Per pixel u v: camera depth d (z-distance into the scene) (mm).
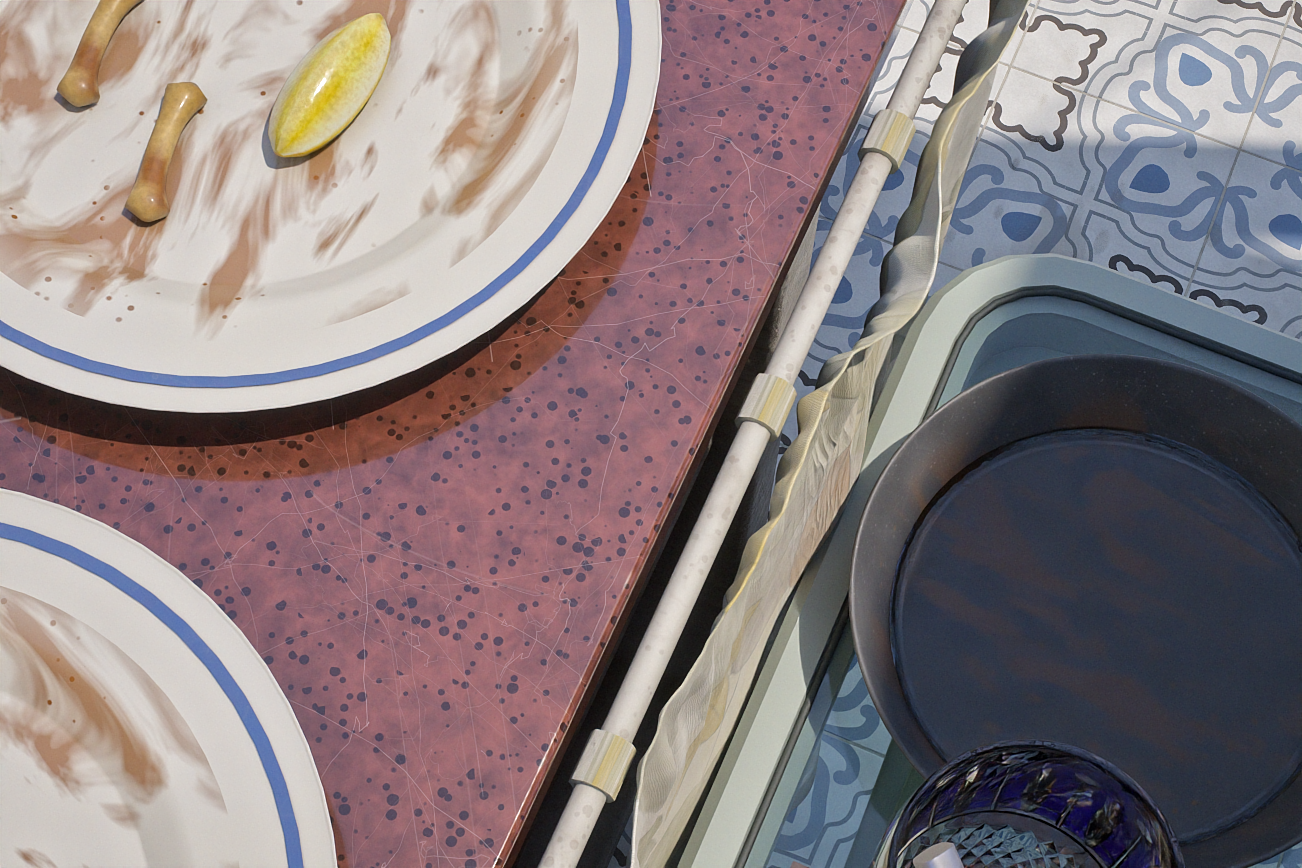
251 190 689
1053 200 1821
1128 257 1800
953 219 1811
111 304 659
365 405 666
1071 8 1902
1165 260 1799
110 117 699
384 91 705
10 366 643
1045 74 1873
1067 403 850
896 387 874
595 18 702
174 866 593
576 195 672
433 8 719
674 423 666
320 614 638
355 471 657
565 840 627
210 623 612
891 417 868
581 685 631
